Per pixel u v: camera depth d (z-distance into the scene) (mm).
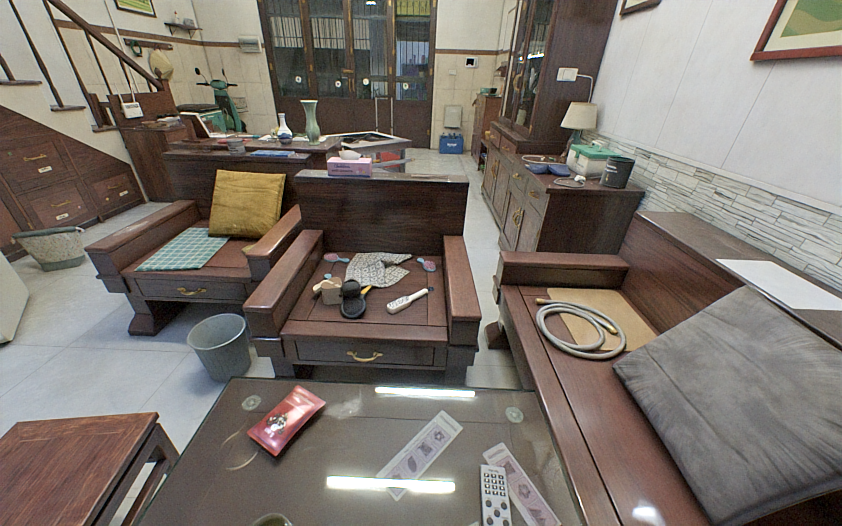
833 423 563
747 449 625
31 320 1685
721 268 934
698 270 1015
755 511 616
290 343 1143
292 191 1825
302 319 1177
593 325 1183
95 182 2672
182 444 1152
